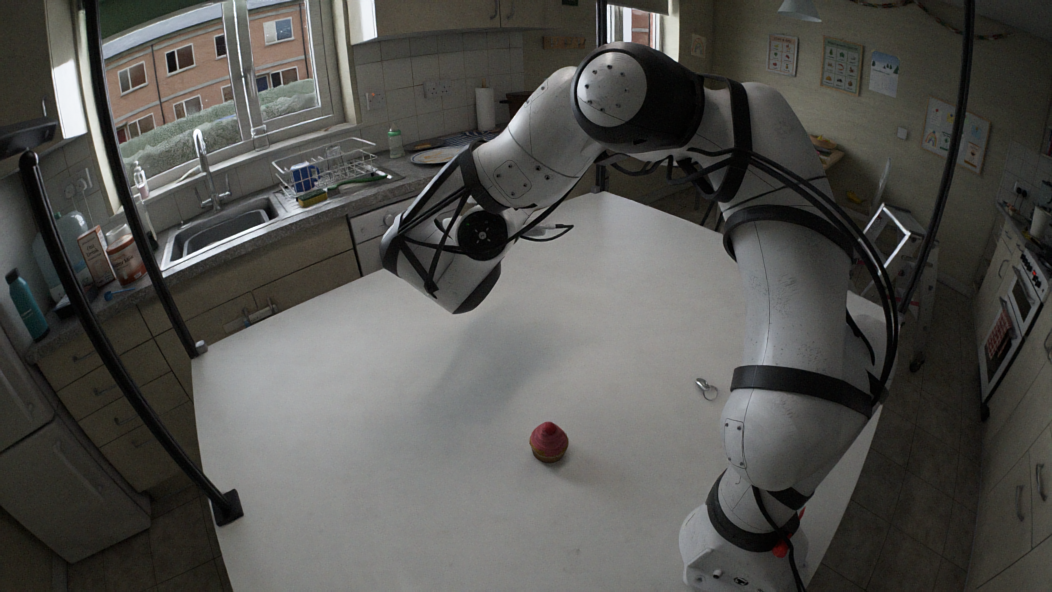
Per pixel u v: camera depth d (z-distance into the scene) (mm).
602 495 608
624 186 3266
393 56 1684
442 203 550
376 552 526
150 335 979
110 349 346
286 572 476
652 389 795
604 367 856
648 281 1127
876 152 2535
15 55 395
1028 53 955
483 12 1543
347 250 1397
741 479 391
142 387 997
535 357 892
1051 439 504
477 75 2017
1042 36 767
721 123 310
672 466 642
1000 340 1123
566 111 414
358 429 731
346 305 1083
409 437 718
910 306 1664
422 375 854
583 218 1497
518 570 509
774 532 388
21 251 685
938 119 1923
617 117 317
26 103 503
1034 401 702
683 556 499
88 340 808
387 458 677
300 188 1360
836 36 2348
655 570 491
